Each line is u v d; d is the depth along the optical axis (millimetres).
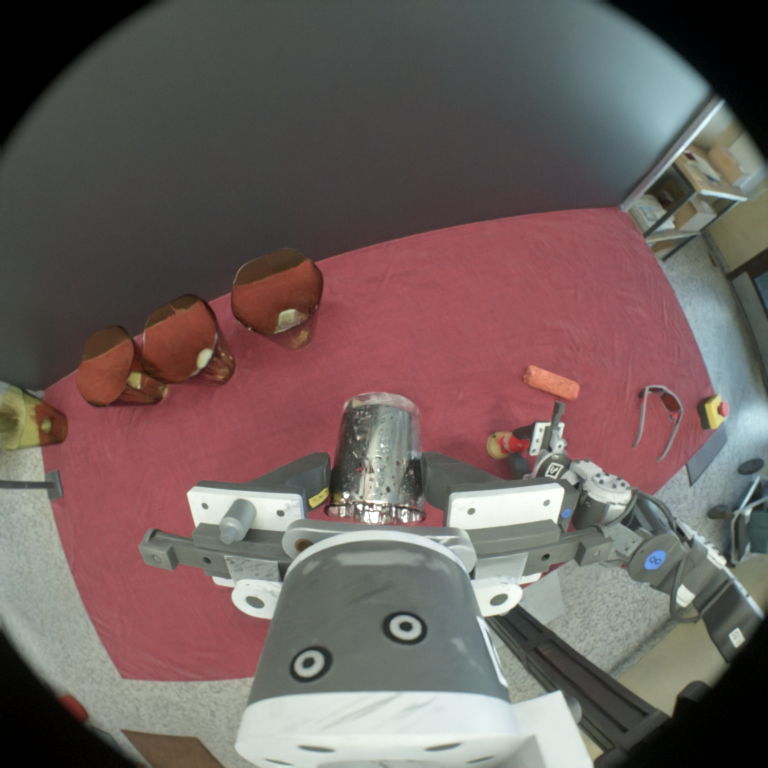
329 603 56
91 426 499
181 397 525
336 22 175
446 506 111
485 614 82
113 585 432
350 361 554
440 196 519
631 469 538
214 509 103
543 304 601
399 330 571
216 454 509
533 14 172
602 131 392
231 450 512
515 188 544
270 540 98
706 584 216
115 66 120
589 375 575
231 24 141
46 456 473
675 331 621
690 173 655
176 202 324
